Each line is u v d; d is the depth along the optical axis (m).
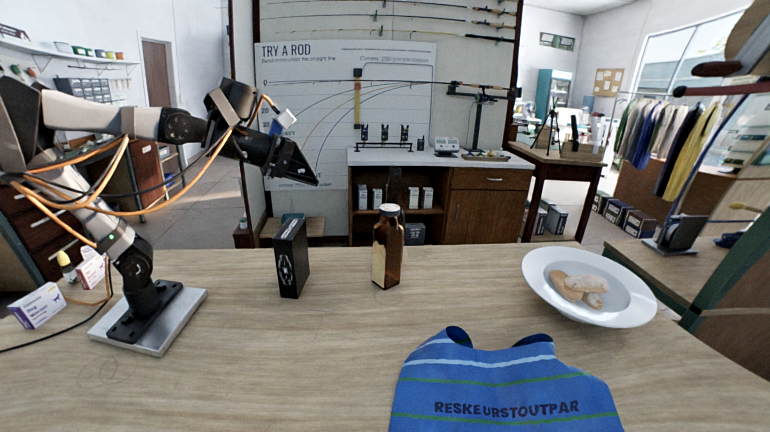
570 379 0.375
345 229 2.656
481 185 2.059
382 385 0.461
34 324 0.497
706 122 2.221
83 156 0.375
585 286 0.588
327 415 0.412
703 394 0.401
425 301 0.647
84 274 0.608
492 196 2.100
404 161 1.962
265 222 2.502
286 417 0.405
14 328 0.498
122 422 0.358
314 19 1.929
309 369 0.486
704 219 0.809
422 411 0.405
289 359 0.503
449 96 2.221
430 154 2.155
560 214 2.298
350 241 2.207
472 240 2.245
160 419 0.374
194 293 0.620
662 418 0.369
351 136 2.302
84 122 0.370
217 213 3.235
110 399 0.387
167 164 4.648
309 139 2.291
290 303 0.634
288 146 0.533
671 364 0.452
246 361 0.492
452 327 0.505
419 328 0.575
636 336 0.519
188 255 0.791
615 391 0.416
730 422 0.367
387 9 1.927
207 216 3.163
